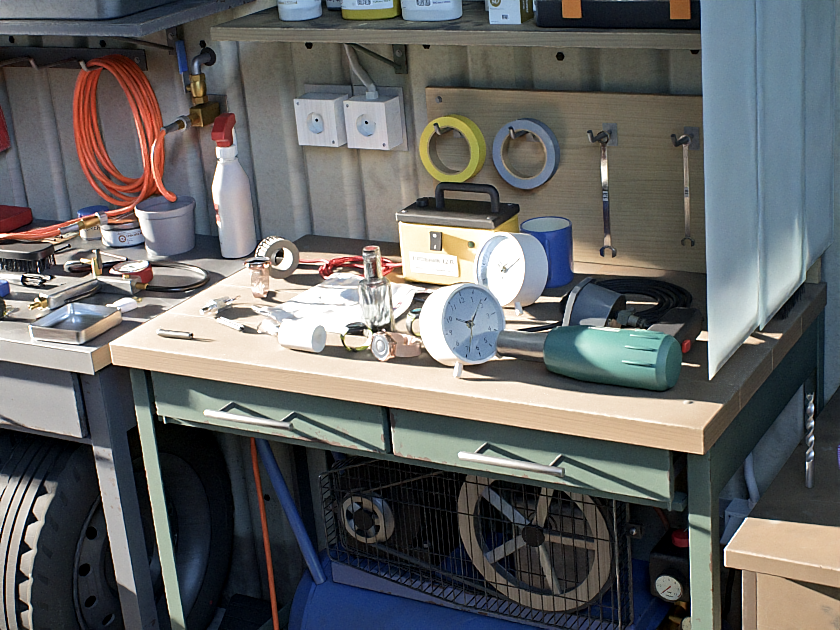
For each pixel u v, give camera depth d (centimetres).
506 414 199.8
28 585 259.2
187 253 277.5
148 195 285.5
